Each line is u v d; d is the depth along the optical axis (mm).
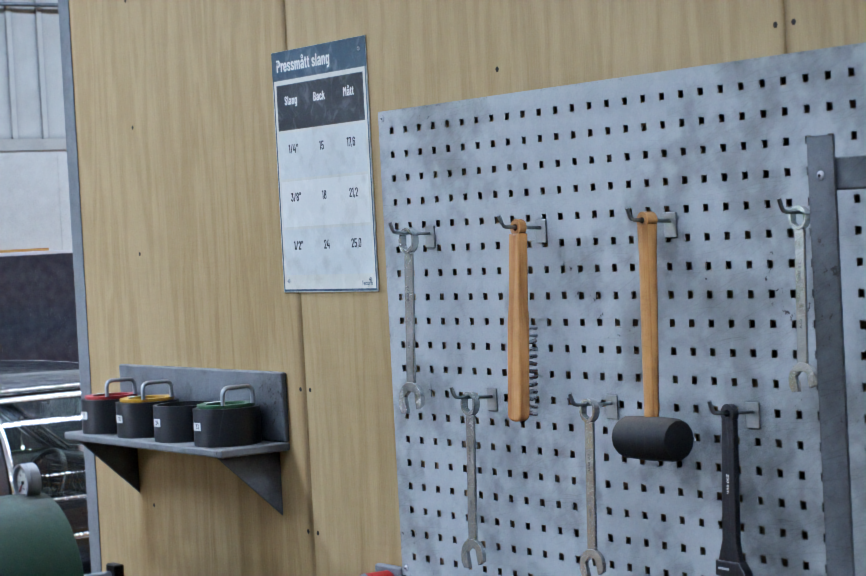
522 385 2921
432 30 3185
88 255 4237
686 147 2699
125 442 3836
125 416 3848
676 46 2729
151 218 3996
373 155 3342
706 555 2715
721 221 2653
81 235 4253
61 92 12626
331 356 3486
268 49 3594
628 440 2707
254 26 3629
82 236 4254
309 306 3534
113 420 3963
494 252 3059
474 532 3054
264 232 3644
